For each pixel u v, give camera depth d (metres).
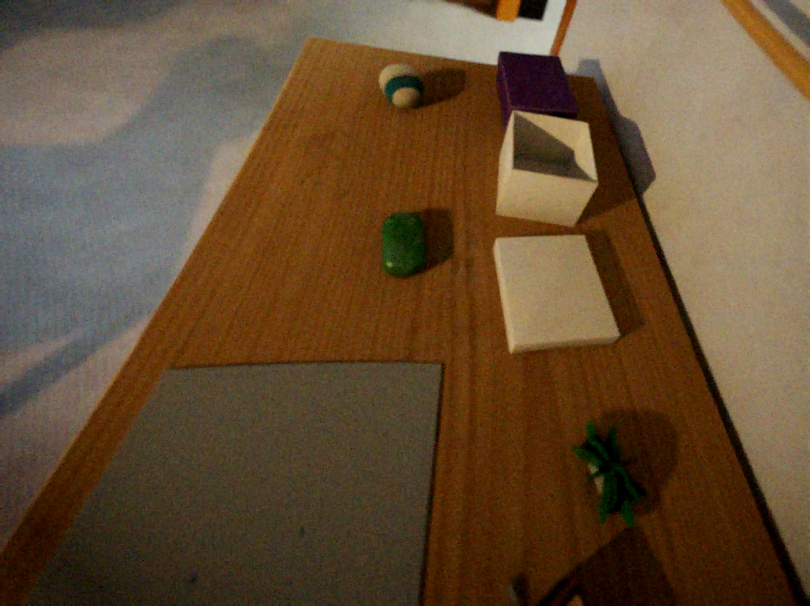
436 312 0.524
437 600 0.385
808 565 0.446
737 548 0.448
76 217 1.458
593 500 0.442
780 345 0.467
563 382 0.501
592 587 0.407
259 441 0.423
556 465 0.452
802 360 0.445
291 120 0.694
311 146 0.664
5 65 1.817
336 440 0.430
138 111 1.771
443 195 0.645
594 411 0.489
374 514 0.404
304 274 0.529
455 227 0.610
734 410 0.523
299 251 0.547
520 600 0.394
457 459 0.439
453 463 0.436
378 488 0.414
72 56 1.905
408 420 0.448
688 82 0.646
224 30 2.202
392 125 0.728
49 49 1.909
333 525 0.397
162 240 1.442
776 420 0.472
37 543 0.380
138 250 1.412
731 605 0.423
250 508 0.397
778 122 0.487
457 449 0.443
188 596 0.368
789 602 0.435
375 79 0.804
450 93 0.819
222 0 2.365
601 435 0.476
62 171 1.556
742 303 0.514
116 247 1.411
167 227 1.472
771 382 0.477
